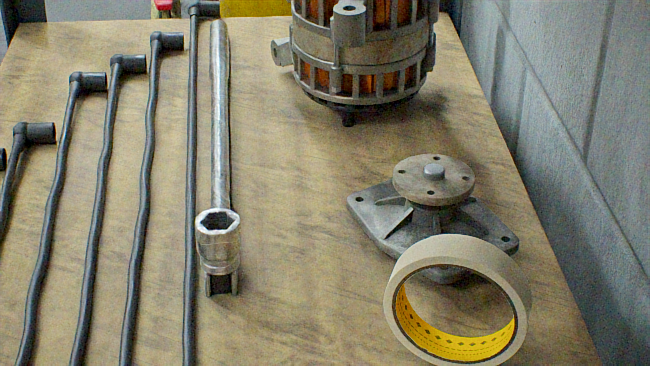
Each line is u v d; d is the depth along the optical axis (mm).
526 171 1048
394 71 898
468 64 1037
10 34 1104
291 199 826
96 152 887
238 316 703
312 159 879
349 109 908
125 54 1053
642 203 732
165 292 725
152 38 1047
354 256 762
